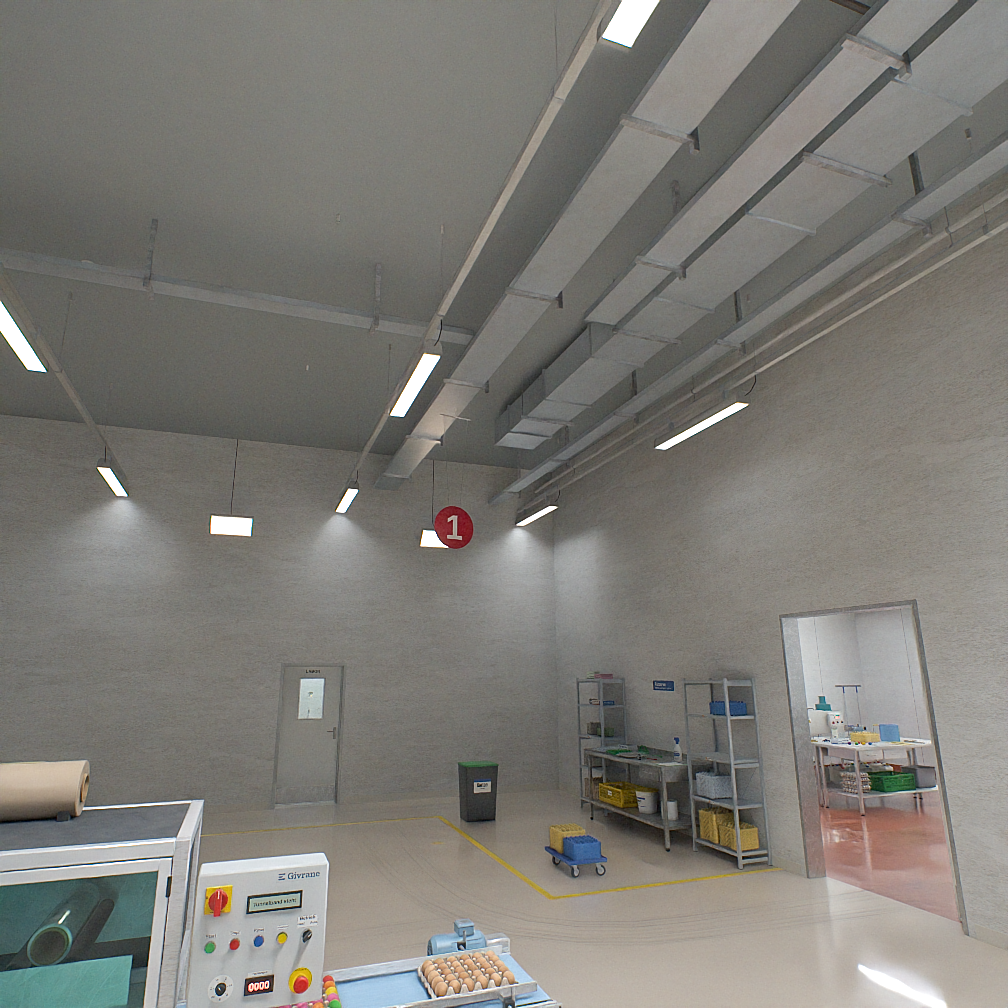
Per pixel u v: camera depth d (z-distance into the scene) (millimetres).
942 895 5939
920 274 5061
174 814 2202
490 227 4499
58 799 2116
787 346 6283
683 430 7660
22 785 2095
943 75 3745
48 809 2112
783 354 6324
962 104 3937
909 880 6370
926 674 5504
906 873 6591
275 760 10122
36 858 1735
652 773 7808
